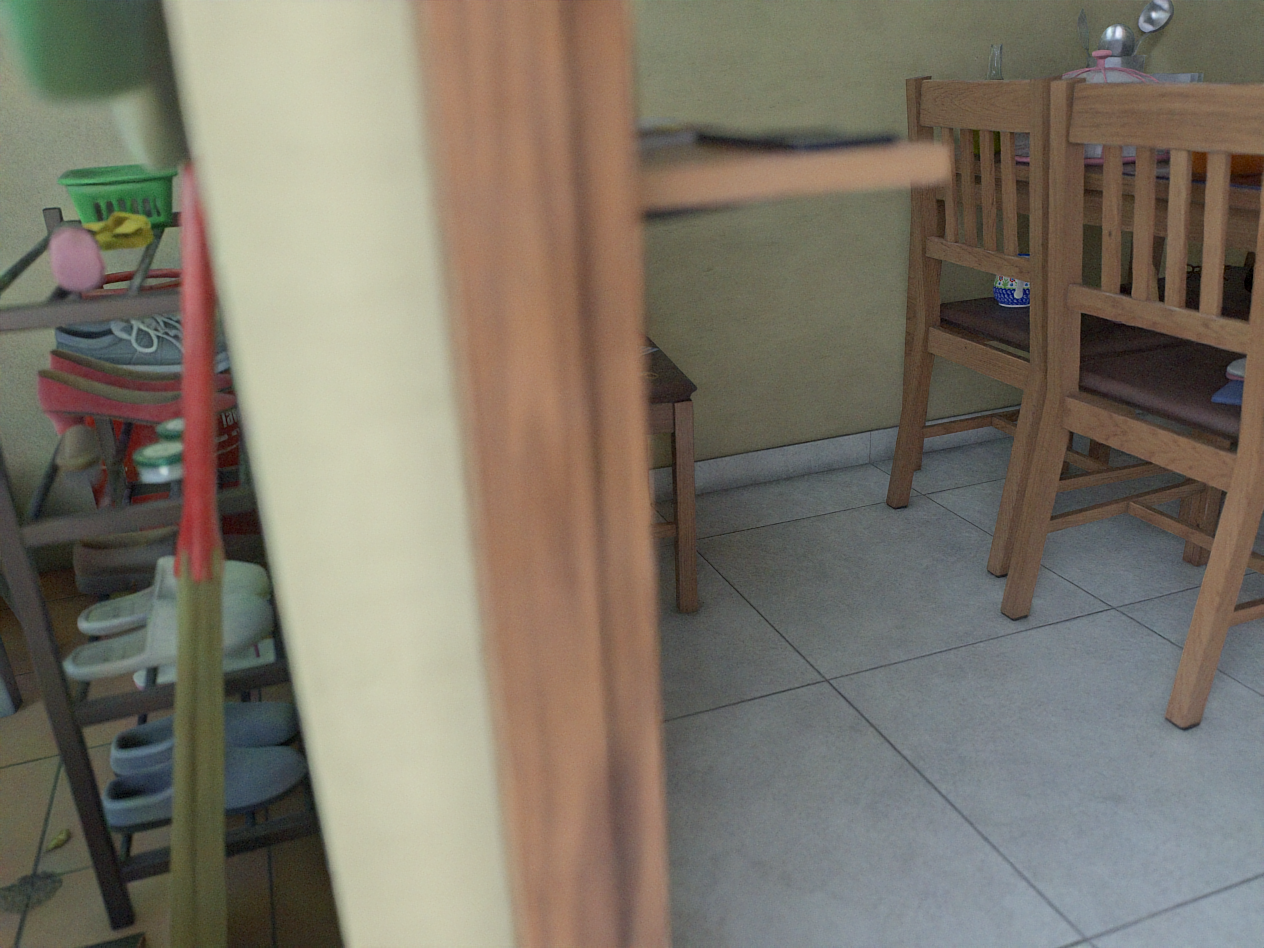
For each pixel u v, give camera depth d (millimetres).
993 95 1855
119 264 2136
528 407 530
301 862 1407
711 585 2087
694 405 2446
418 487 578
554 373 529
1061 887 1303
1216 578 1512
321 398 543
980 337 2313
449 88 466
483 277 500
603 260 531
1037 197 1803
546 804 619
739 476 2544
